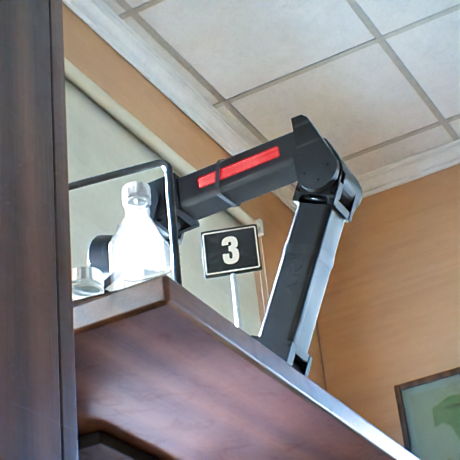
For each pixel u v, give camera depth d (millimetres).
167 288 1043
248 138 4626
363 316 4725
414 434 4411
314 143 1596
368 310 4725
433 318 4576
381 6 4040
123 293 1061
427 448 4365
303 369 1540
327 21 4081
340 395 4638
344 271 4848
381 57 4274
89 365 1129
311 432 1331
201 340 1106
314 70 4303
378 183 4908
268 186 1665
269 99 4426
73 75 3538
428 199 4791
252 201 4634
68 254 848
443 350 4504
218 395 1218
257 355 1168
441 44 4244
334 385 4668
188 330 1085
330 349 4739
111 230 3507
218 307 3975
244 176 1649
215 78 4289
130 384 1175
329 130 4631
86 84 3584
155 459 1348
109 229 3498
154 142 3869
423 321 4591
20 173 827
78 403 1203
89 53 3828
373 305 4723
